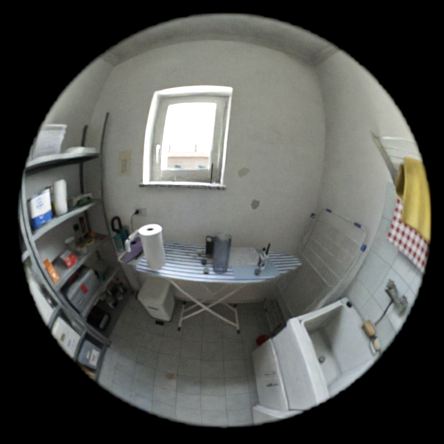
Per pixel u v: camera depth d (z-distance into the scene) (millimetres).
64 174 402
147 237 552
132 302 1041
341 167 604
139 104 550
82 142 494
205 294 1249
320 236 852
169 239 976
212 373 511
